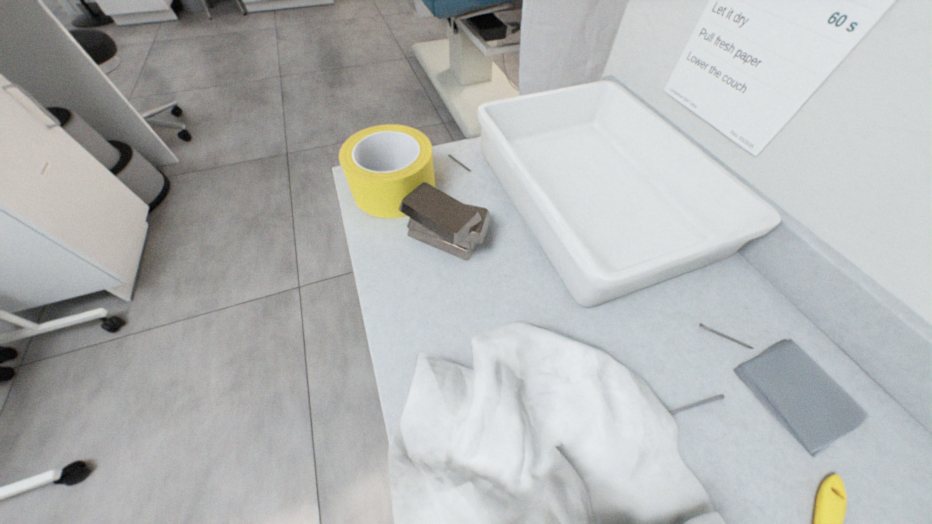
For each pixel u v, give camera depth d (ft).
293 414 3.460
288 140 6.211
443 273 1.178
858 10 0.840
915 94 0.799
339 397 3.566
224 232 4.878
